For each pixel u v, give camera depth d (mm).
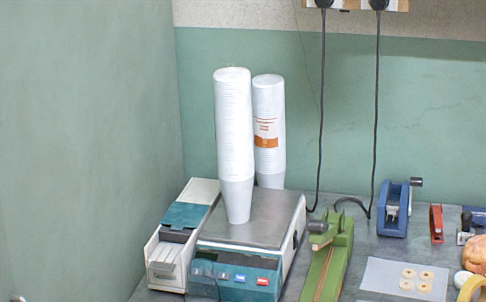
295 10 1966
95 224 1640
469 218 1794
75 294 1561
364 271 1764
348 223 1802
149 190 1933
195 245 1747
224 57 2073
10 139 1293
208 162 2202
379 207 1863
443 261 1775
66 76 1478
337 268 1683
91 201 1616
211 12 2040
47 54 1400
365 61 1954
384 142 2014
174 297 1718
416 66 1916
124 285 1808
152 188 1952
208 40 2071
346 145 2051
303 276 1763
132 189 1827
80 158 1556
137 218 1866
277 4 1976
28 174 1358
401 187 2014
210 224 1792
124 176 1778
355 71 1972
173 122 2074
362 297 1675
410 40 1898
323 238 1544
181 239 1757
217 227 1779
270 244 1701
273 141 1947
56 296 1481
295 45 1999
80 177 1561
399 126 1985
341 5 1645
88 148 1590
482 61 1857
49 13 1397
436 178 2002
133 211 1840
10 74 1281
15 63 1294
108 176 1693
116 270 1759
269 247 1700
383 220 1871
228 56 2069
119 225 1764
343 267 1707
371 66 1954
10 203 1303
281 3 1972
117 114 1721
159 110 1969
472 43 1850
